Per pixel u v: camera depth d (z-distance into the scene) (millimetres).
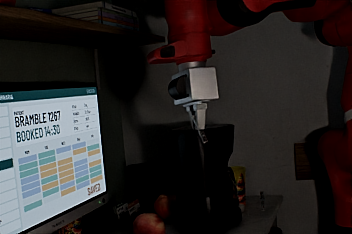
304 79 1666
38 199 1046
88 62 1669
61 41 1428
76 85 1238
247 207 1576
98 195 1312
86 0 1675
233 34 1733
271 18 1685
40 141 1070
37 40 1342
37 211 1039
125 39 1547
